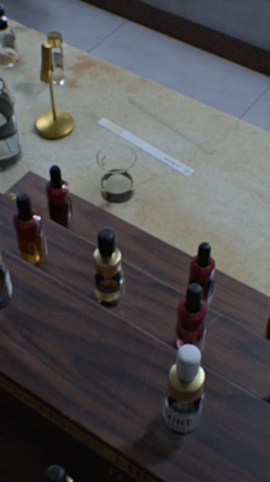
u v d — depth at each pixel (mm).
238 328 645
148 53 2556
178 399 470
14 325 566
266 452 500
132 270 686
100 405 523
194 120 966
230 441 505
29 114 975
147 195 882
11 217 728
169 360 545
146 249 791
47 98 996
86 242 707
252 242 835
